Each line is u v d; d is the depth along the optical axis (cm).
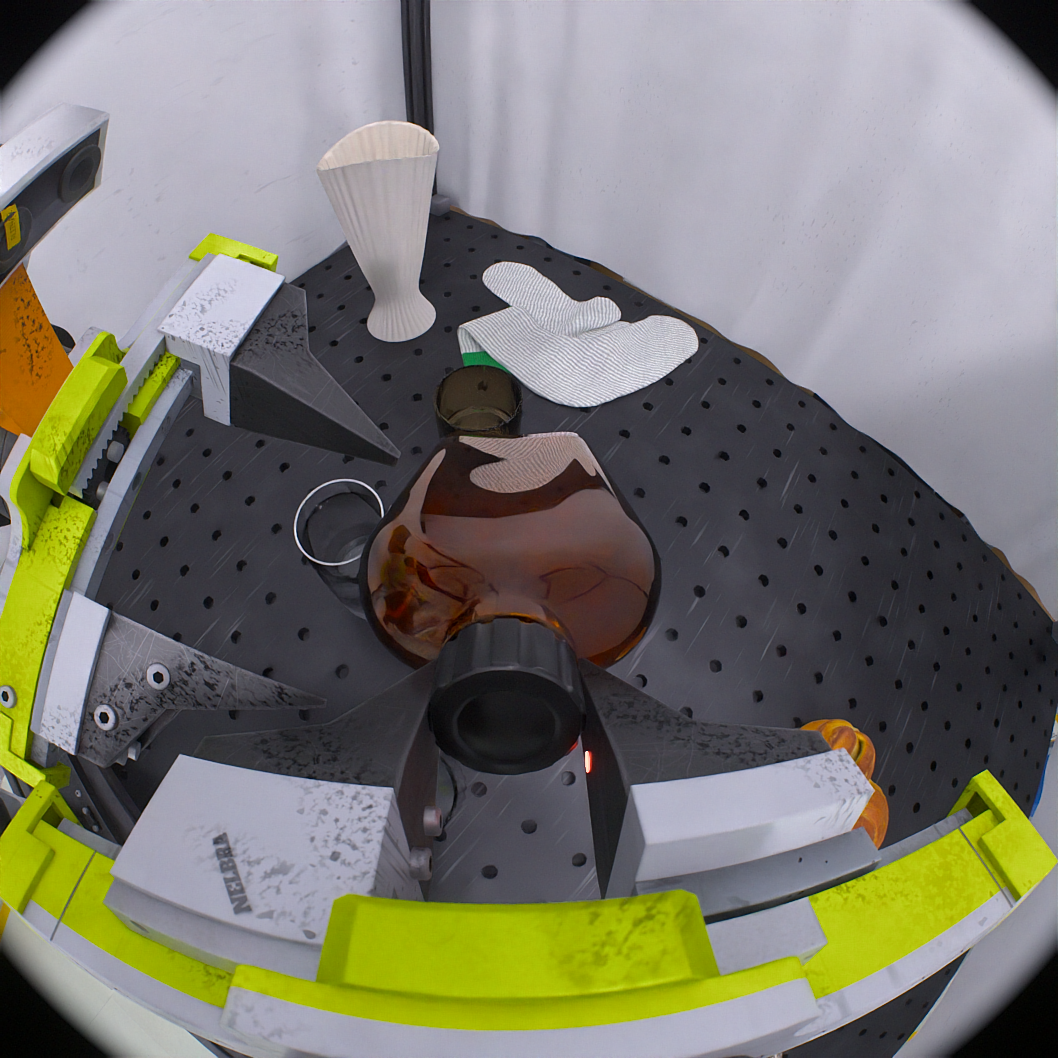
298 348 13.8
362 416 15.0
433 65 50.9
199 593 42.3
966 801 5.9
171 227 42.3
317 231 61.4
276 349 13.3
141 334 11.0
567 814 36.0
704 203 48.4
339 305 60.8
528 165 58.8
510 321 57.3
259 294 13.2
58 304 34.1
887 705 40.1
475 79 49.7
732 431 54.0
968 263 30.6
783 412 56.0
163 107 29.1
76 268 33.4
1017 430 37.5
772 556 47.2
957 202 27.3
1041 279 24.8
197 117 34.0
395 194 39.3
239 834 5.0
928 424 48.2
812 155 35.3
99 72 18.0
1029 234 22.7
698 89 36.7
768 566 46.7
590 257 66.9
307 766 6.8
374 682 40.1
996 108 15.7
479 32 42.5
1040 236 21.7
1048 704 38.4
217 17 23.9
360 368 55.5
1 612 7.4
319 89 44.2
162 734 35.6
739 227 48.5
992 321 33.0
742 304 55.9
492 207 69.3
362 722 8.5
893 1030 20.0
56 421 8.0
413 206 42.2
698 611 44.3
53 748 7.8
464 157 63.2
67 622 7.9
